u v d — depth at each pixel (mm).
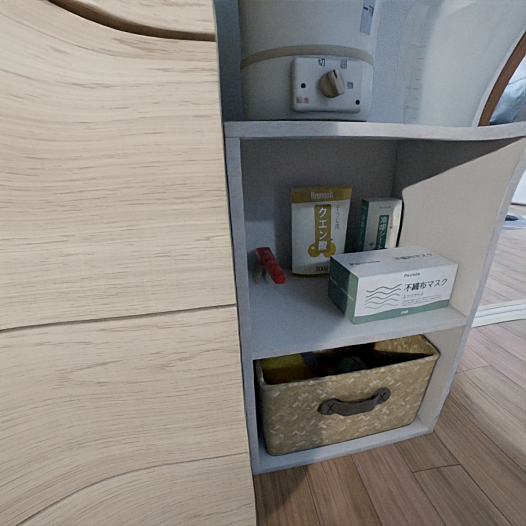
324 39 320
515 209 2692
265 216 637
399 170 637
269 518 475
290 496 505
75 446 266
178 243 207
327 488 516
